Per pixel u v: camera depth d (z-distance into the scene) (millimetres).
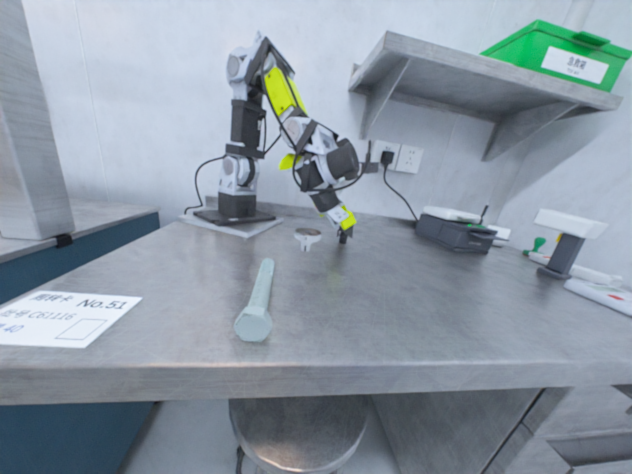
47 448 341
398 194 701
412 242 603
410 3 577
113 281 238
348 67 611
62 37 516
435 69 496
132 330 177
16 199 282
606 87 501
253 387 170
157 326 185
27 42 268
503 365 202
